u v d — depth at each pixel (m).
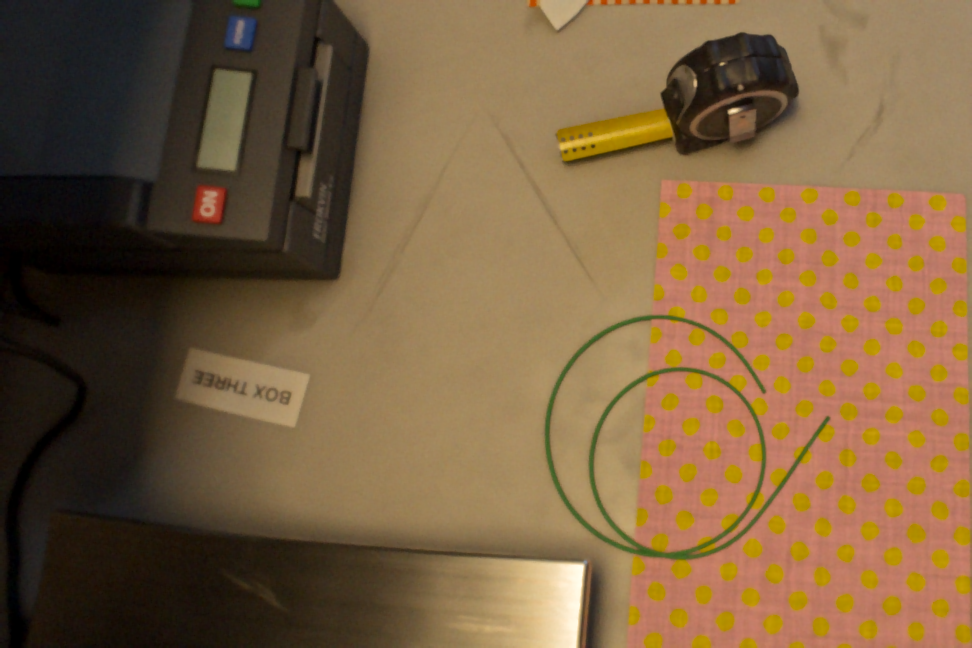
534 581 0.581
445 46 0.763
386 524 0.666
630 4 0.771
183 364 0.697
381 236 0.721
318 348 0.699
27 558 0.659
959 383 0.685
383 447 0.680
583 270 0.712
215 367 0.695
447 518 0.666
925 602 0.646
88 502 0.670
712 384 0.686
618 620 0.647
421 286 0.711
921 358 0.690
